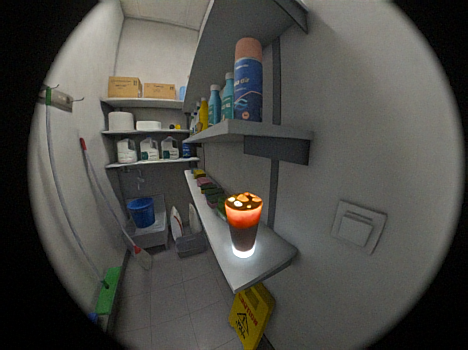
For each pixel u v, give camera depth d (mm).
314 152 248
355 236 170
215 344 454
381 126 141
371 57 129
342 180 202
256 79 222
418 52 74
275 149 199
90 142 693
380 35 106
